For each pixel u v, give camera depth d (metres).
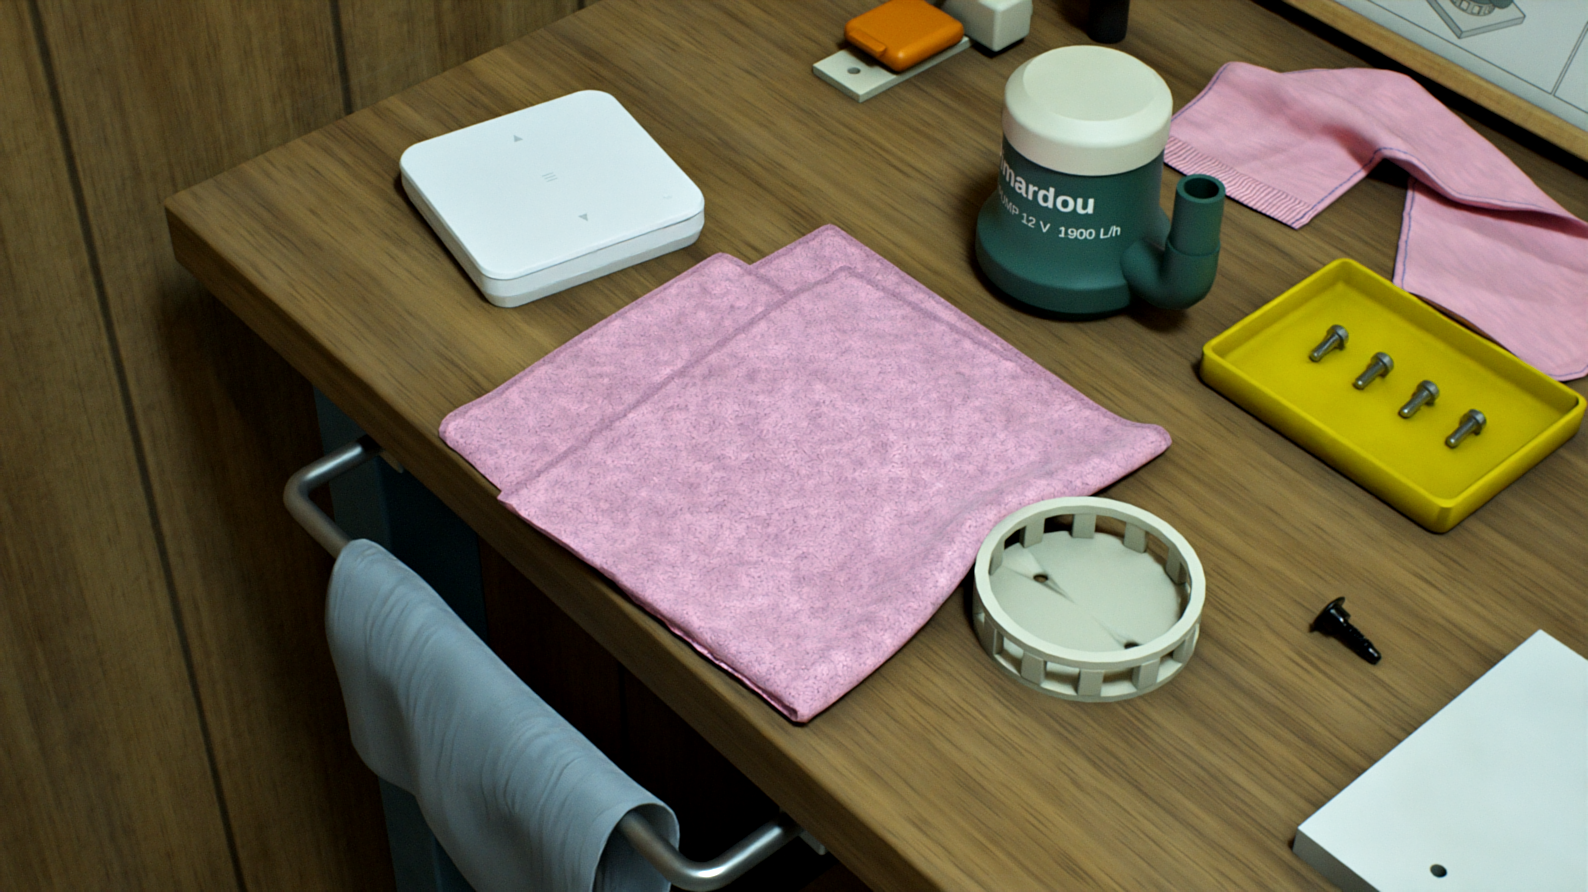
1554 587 0.858
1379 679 0.825
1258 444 0.913
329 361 0.960
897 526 0.867
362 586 0.920
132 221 1.087
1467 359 0.944
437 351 0.952
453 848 0.932
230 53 1.076
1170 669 0.824
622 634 0.860
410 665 0.904
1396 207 1.024
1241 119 1.067
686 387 0.923
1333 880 0.761
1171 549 0.849
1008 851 0.770
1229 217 1.018
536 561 0.890
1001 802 0.785
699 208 0.993
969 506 0.861
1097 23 1.111
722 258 0.991
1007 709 0.815
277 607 1.286
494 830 0.898
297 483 0.962
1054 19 1.132
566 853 0.856
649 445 0.898
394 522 1.098
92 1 1.013
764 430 0.905
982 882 0.761
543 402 0.923
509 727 0.868
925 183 1.036
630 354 0.944
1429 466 0.900
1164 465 0.904
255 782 1.348
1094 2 1.106
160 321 1.128
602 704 1.544
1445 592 0.856
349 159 1.047
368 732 0.968
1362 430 0.915
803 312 0.956
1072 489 0.871
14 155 1.026
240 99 1.093
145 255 1.102
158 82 1.057
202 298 1.139
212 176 1.105
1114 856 0.769
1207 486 0.896
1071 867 0.766
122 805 1.283
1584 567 0.866
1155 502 0.890
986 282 0.985
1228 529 0.879
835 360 0.935
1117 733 0.807
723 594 0.841
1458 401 0.927
